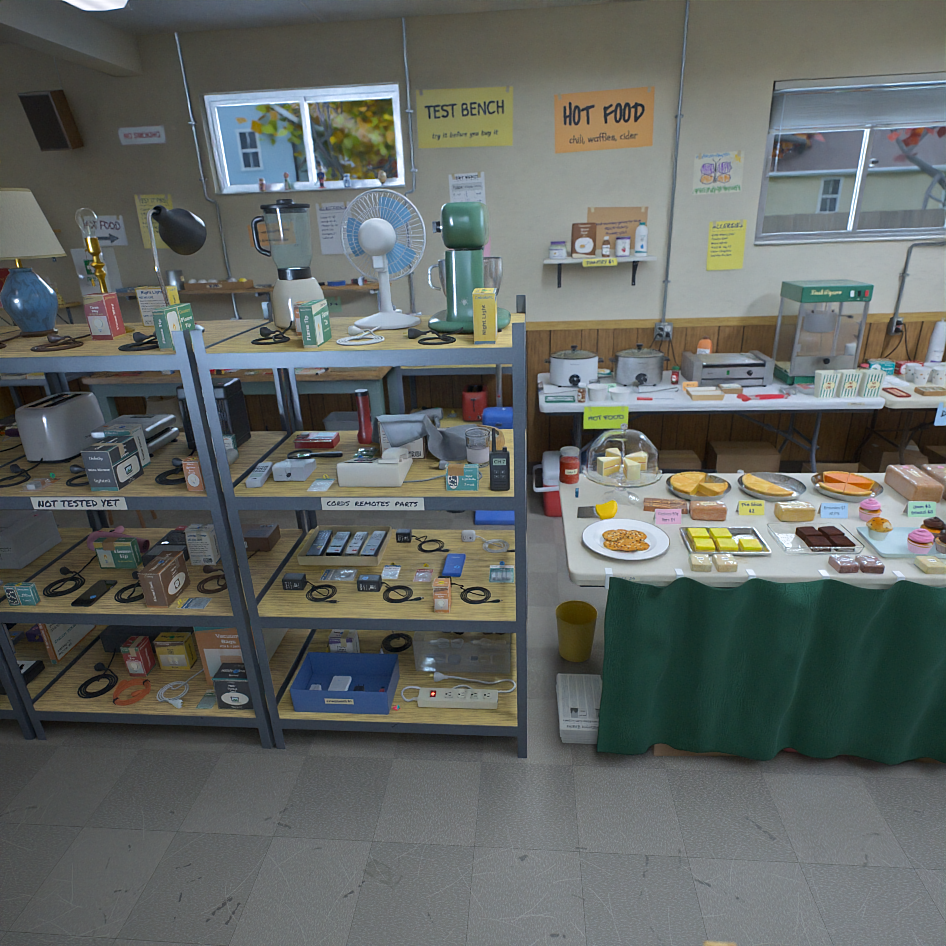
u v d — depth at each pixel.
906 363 3.619
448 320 1.774
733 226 3.708
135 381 3.705
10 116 3.799
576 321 3.987
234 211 3.904
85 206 3.965
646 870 1.732
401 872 1.753
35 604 2.070
